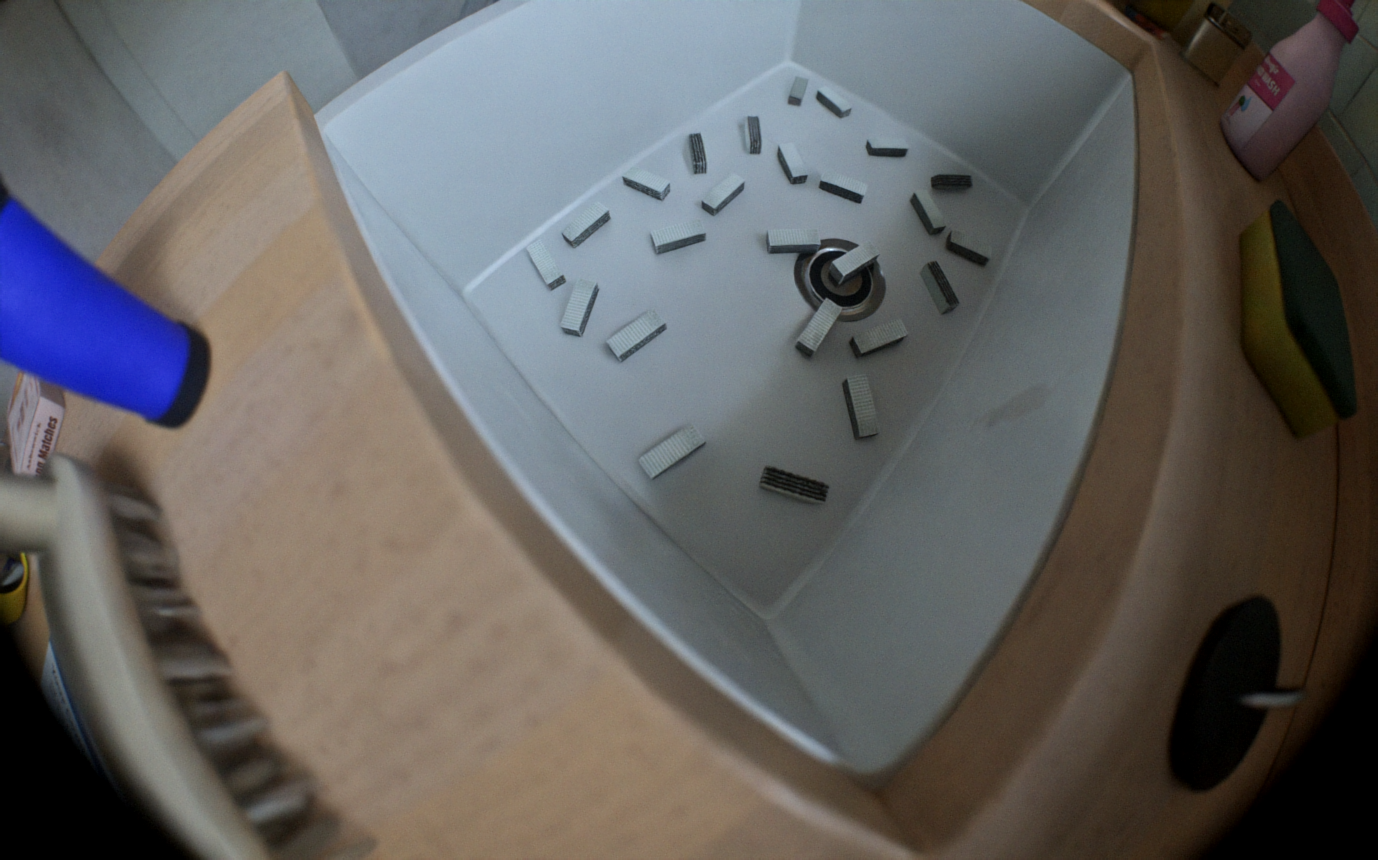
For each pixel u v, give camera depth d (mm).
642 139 469
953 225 432
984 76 394
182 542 57
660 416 336
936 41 410
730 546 284
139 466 64
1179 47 247
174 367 70
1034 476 128
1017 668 66
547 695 56
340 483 74
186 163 148
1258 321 77
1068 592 72
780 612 252
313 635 54
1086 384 133
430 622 61
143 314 62
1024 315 260
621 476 311
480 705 53
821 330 353
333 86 947
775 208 442
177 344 73
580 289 377
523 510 95
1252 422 69
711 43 448
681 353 363
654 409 339
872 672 116
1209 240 110
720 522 293
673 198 450
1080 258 213
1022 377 201
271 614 54
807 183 460
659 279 400
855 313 379
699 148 464
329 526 69
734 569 275
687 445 308
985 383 251
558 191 421
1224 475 63
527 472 122
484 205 358
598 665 60
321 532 68
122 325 53
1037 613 77
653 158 481
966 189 461
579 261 411
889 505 252
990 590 102
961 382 303
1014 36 338
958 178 443
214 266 107
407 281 177
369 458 78
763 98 539
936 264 386
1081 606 64
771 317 379
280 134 146
